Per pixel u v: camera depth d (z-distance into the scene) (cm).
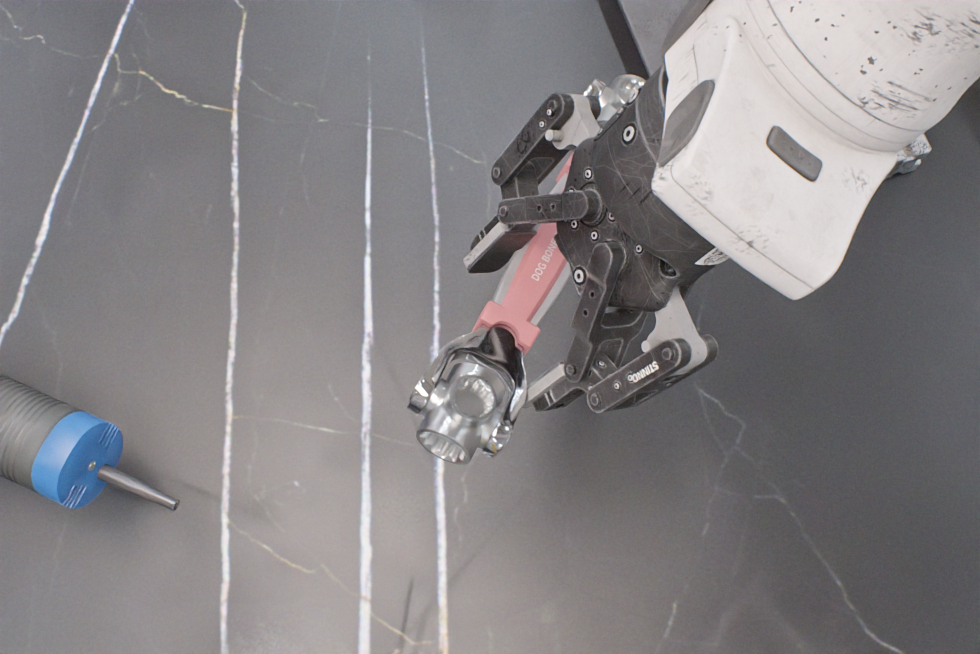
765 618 62.2
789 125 32.8
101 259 70.7
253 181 72.5
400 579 63.3
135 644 62.3
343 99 74.5
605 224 43.4
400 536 64.2
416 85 74.8
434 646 62.0
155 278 70.2
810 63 32.2
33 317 69.4
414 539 64.1
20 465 55.0
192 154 73.2
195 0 77.5
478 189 72.0
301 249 70.7
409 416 66.7
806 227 32.0
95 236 71.3
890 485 64.7
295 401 67.1
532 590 63.0
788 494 64.6
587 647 61.8
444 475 65.4
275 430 66.5
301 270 70.2
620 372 43.2
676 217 38.2
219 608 62.9
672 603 62.6
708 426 66.1
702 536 63.9
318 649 62.0
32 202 72.2
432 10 76.9
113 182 72.6
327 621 62.6
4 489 65.6
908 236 70.2
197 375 67.8
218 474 65.7
